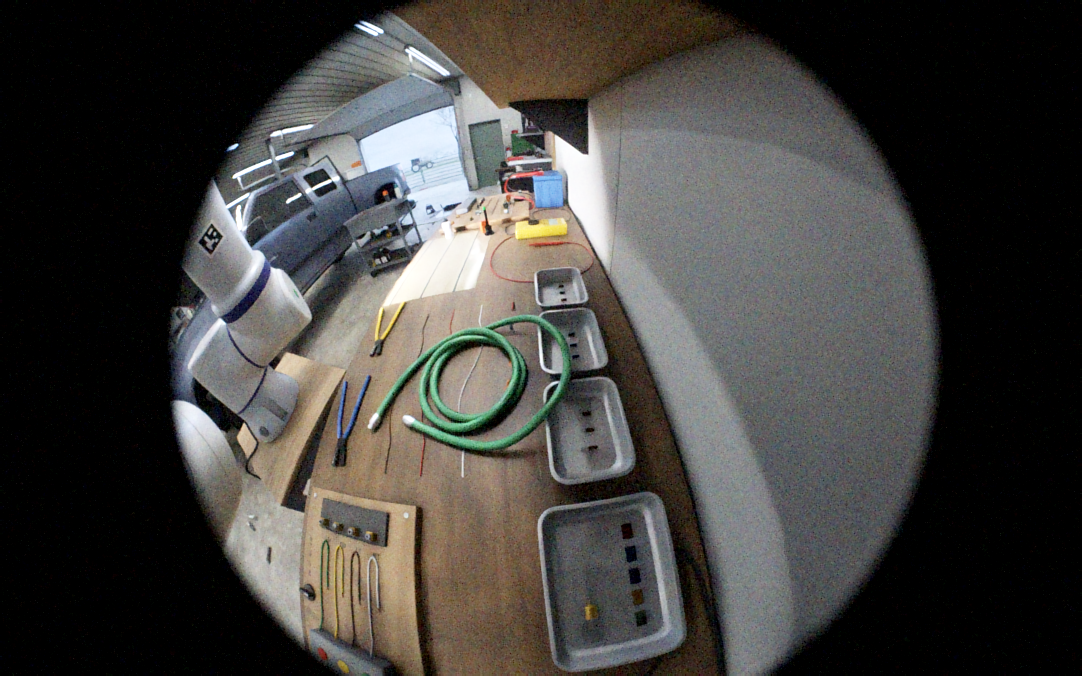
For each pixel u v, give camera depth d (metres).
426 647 0.127
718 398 0.223
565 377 0.330
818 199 0.071
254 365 0.250
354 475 0.281
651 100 0.196
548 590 0.174
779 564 0.099
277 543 0.598
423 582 0.193
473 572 0.210
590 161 0.553
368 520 0.221
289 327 0.309
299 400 0.378
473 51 0.112
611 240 0.526
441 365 0.411
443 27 0.056
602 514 0.248
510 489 0.284
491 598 0.189
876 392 0.054
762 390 0.158
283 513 0.762
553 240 0.749
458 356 0.437
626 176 0.358
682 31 0.059
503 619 0.171
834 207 0.062
